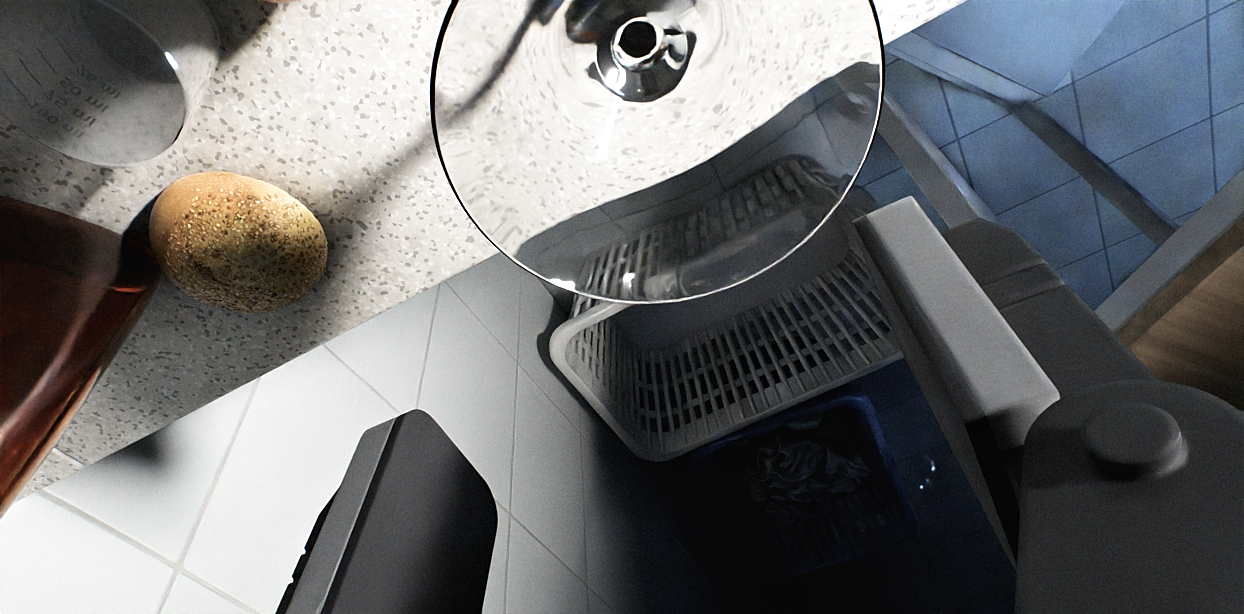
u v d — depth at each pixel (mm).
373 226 399
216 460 655
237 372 450
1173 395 51
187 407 463
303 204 389
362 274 416
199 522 615
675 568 1539
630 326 1636
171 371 446
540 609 1014
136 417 465
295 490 719
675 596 1473
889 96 840
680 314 1627
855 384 1802
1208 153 1501
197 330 430
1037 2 1041
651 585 1389
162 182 376
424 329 1055
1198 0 1322
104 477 563
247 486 672
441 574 95
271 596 645
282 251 368
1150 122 1449
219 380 453
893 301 76
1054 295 70
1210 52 1378
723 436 1494
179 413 465
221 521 633
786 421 1494
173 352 438
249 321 429
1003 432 59
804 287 1592
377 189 387
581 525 1233
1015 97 1231
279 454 721
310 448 760
